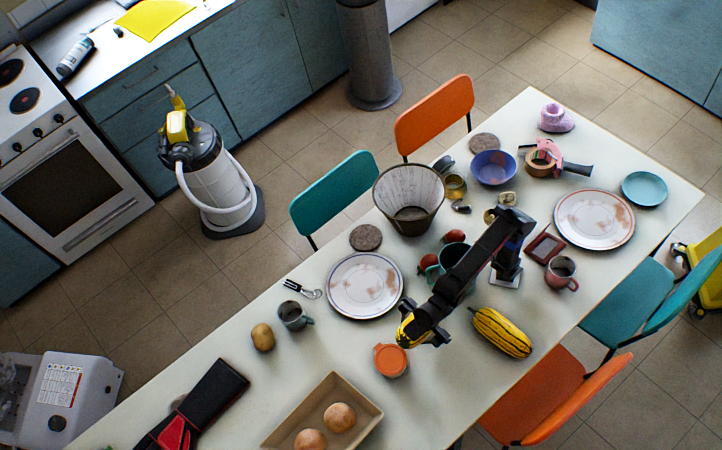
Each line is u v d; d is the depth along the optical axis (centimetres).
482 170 199.8
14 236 249.1
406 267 185.0
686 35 264.6
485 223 177.9
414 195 192.3
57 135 233.3
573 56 323.4
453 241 182.3
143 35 241.0
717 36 250.0
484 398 160.7
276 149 315.7
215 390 169.1
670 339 234.5
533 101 214.2
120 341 266.8
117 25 241.5
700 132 285.9
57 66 229.3
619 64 316.2
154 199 308.2
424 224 179.7
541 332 168.4
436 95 209.3
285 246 282.2
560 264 175.3
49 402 216.9
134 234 297.8
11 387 240.4
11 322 279.7
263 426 164.5
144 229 298.7
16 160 227.2
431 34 347.3
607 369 156.4
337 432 158.5
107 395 242.7
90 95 229.3
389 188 186.9
